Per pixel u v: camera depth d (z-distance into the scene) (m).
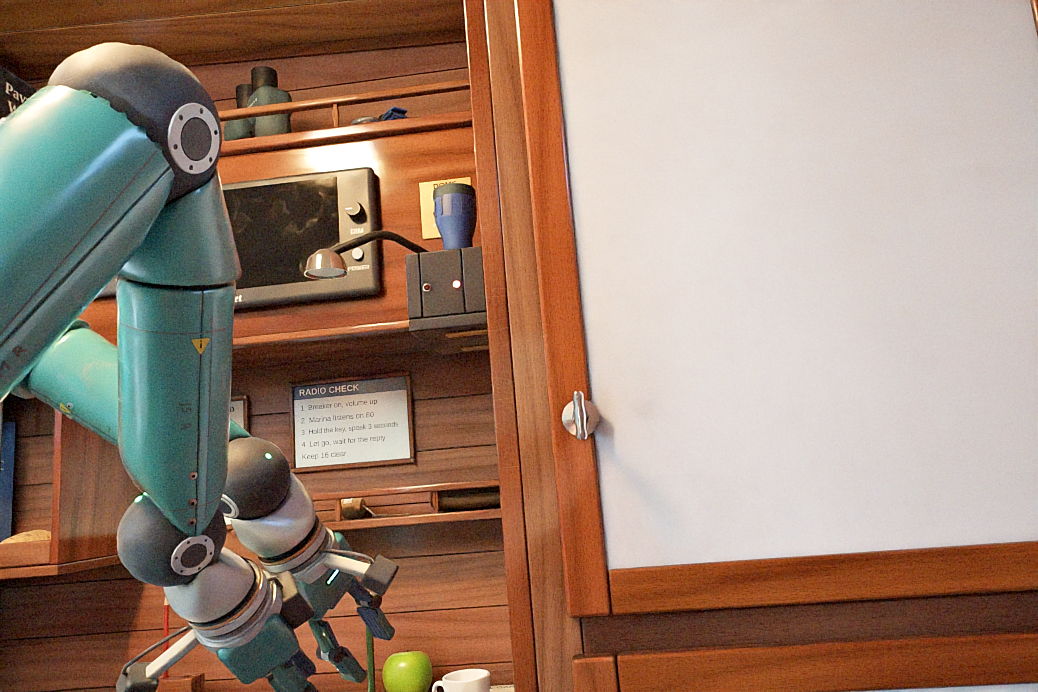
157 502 0.509
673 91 0.693
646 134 0.689
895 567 0.601
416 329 0.711
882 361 0.633
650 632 0.632
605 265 0.673
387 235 0.958
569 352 0.658
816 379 0.636
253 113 1.152
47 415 1.390
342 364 1.345
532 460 0.666
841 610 0.619
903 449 0.619
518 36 0.715
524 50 0.711
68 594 1.329
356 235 1.087
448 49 1.426
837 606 0.619
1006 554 0.594
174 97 0.416
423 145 1.124
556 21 0.718
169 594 0.567
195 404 0.497
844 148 0.667
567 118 0.700
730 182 0.673
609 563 0.630
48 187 0.366
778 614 0.623
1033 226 0.638
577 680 0.612
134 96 0.403
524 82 0.706
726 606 0.610
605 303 0.667
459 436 1.300
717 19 0.700
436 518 1.182
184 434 0.499
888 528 0.611
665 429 0.643
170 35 1.417
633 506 0.635
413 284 0.719
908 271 0.643
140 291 0.468
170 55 1.480
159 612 1.306
